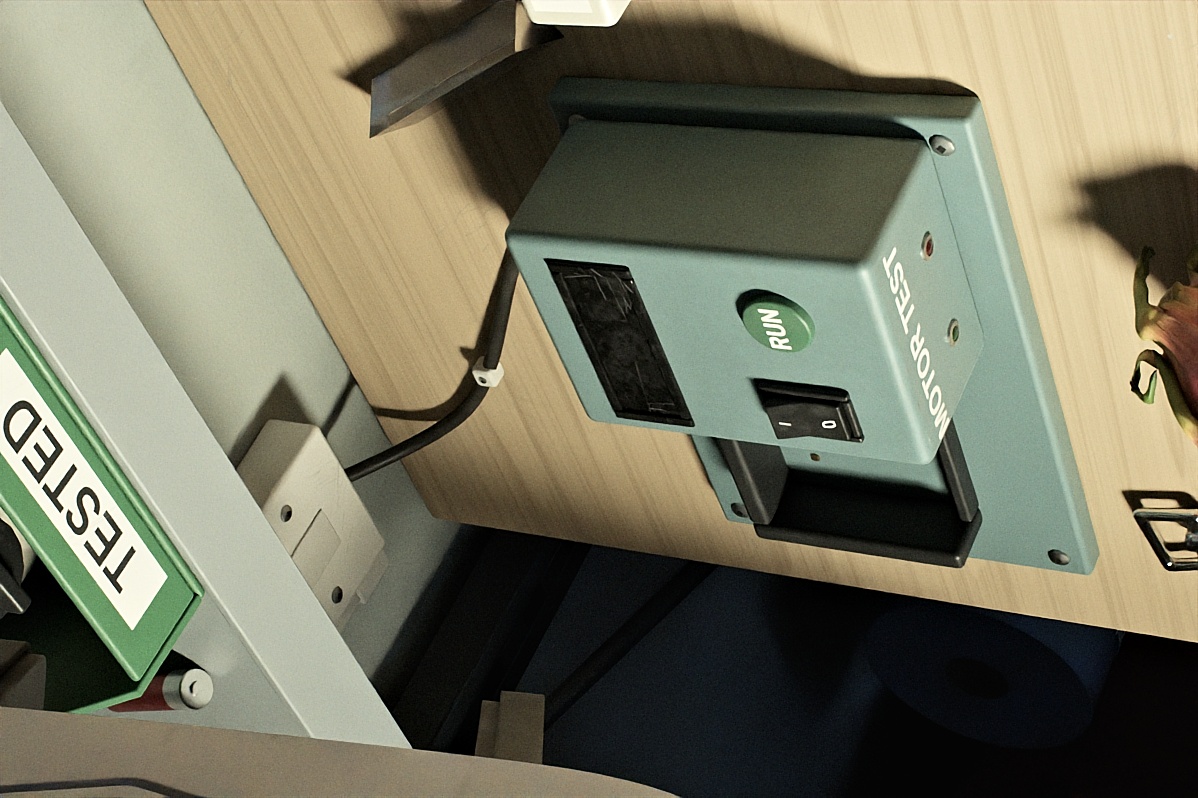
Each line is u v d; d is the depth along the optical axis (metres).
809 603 1.634
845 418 0.835
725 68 0.847
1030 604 1.022
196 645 0.820
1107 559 0.974
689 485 1.065
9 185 0.672
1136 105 0.778
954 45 0.792
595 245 0.826
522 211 0.849
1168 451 0.905
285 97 0.971
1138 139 0.789
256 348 1.078
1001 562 0.984
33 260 0.684
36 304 0.687
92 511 0.730
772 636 1.588
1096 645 1.456
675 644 1.467
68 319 0.699
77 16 0.955
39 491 0.709
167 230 1.017
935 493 0.965
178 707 0.830
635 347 0.860
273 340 1.088
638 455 1.063
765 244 0.796
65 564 0.723
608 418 0.904
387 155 0.972
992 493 0.949
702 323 0.833
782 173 0.818
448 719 1.163
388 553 1.187
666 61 0.858
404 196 0.989
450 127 0.940
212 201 1.040
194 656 0.828
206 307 1.045
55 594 0.801
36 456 0.706
